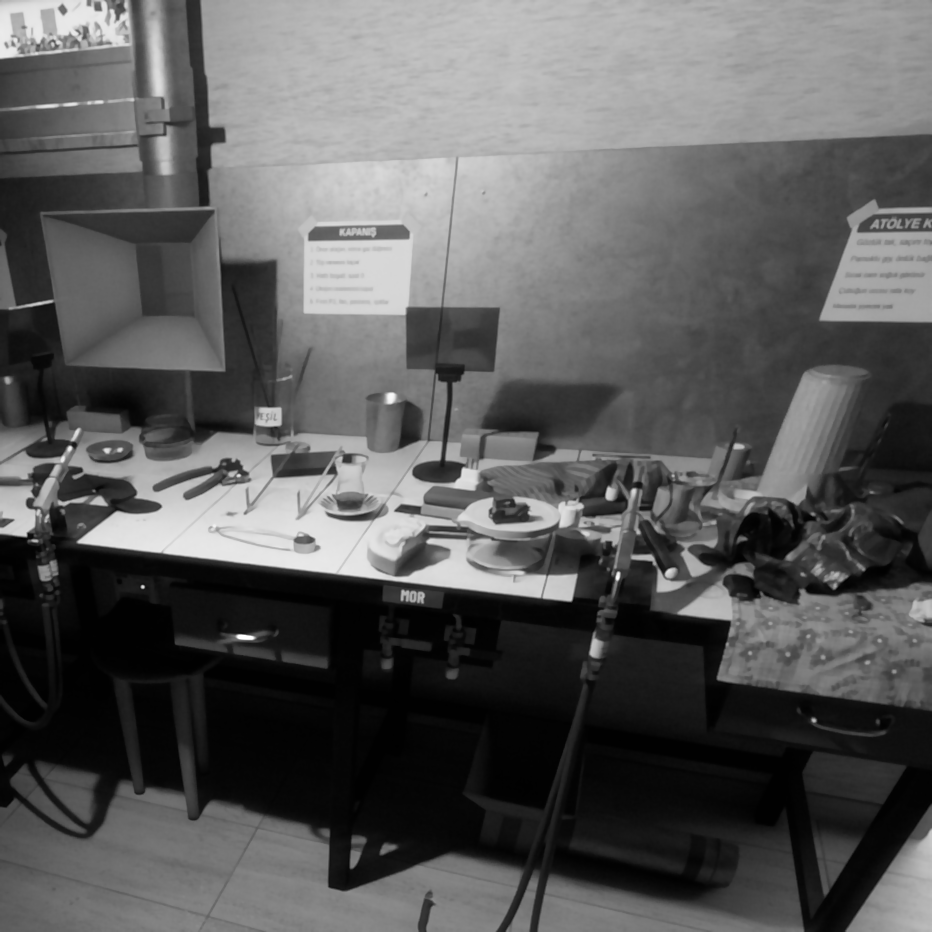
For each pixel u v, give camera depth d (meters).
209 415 1.838
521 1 1.261
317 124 1.451
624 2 1.221
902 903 1.696
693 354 1.440
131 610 1.854
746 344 1.404
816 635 1.031
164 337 1.579
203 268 1.473
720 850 1.700
